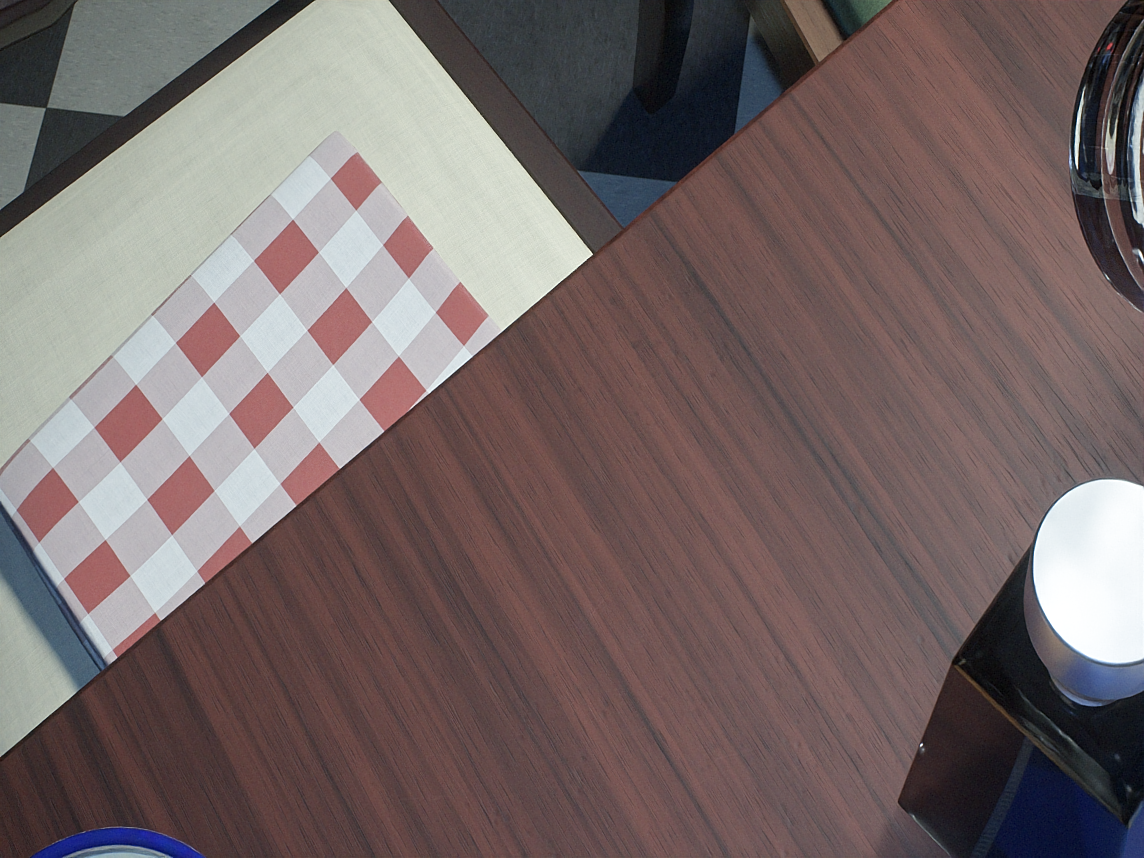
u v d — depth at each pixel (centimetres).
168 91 116.2
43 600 102.3
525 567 69.2
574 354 71.8
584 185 110.5
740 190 73.2
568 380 71.4
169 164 110.8
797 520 68.5
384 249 104.4
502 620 68.6
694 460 69.8
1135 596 47.4
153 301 107.5
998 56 73.8
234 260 105.2
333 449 101.4
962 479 68.3
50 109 171.8
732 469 69.5
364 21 112.6
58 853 51.0
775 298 71.5
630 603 68.2
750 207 72.9
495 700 67.7
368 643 68.9
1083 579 47.7
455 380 72.0
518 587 69.0
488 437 71.1
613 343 71.7
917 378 69.8
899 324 70.6
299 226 105.3
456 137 109.2
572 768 66.5
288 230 105.3
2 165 170.4
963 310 70.4
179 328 104.2
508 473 70.5
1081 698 51.2
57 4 105.1
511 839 65.9
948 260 71.2
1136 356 69.0
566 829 65.8
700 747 66.2
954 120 73.1
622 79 165.5
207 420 102.8
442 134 109.3
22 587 102.8
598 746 66.6
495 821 66.2
